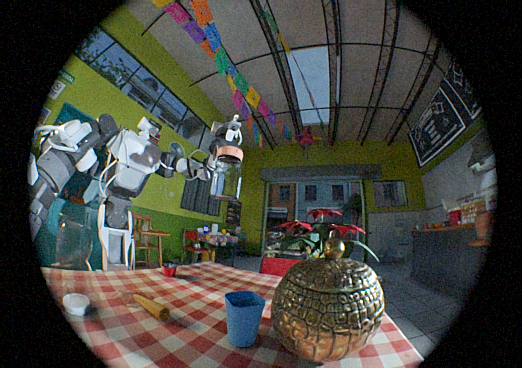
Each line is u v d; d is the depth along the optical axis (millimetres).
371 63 1801
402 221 3027
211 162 702
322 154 4863
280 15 1332
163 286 322
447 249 844
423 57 1019
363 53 1663
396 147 3866
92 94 883
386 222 3463
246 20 1453
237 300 223
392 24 778
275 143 5470
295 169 4637
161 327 156
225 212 4307
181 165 735
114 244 430
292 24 1478
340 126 4027
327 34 1517
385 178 3818
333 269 167
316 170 4375
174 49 1851
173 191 2570
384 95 2433
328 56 1967
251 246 4814
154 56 1631
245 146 5639
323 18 1245
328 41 1645
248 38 1823
